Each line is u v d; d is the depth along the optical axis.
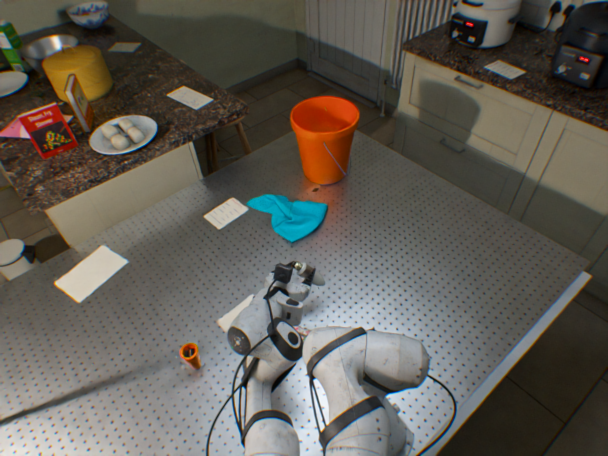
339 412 0.751
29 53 2.077
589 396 1.797
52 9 2.503
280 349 0.955
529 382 1.851
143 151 1.618
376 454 0.697
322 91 3.629
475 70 1.906
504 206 2.200
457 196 1.650
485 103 1.991
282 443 0.798
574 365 1.891
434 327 1.272
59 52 1.853
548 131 1.817
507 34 1.987
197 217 1.648
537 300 1.316
